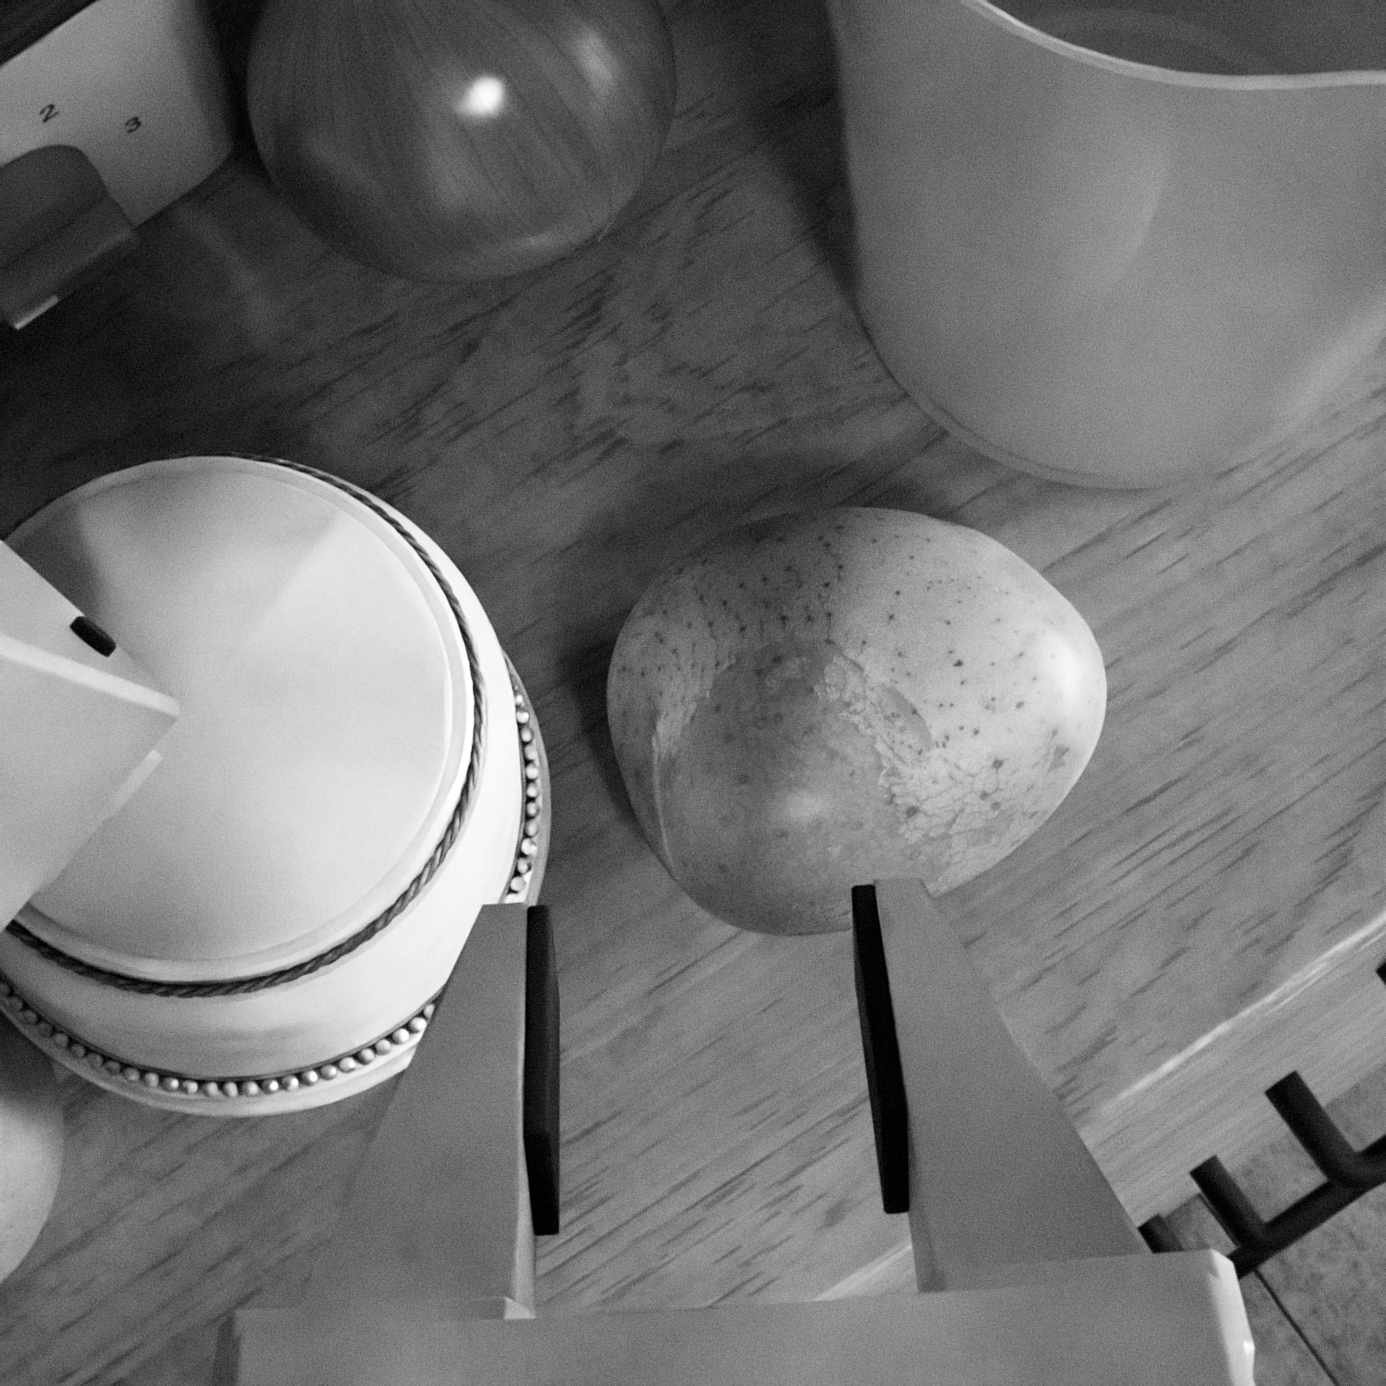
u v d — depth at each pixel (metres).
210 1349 0.563
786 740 0.526
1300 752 0.585
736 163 0.621
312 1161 0.572
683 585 0.551
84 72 0.553
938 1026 0.255
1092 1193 0.234
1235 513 0.598
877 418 0.606
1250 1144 1.187
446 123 0.551
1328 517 0.597
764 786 0.525
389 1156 0.243
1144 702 0.589
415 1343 0.201
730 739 0.528
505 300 0.616
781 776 0.525
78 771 0.377
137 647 0.486
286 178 0.572
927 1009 0.257
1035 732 0.537
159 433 0.611
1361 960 0.629
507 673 0.505
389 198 0.560
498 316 0.615
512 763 0.500
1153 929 0.577
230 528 0.492
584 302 0.615
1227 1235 1.408
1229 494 0.599
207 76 0.588
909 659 0.532
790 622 0.535
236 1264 0.567
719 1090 0.573
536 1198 0.250
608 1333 0.201
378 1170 0.241
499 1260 0.231
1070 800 0.584
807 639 0.533
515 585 0.600
